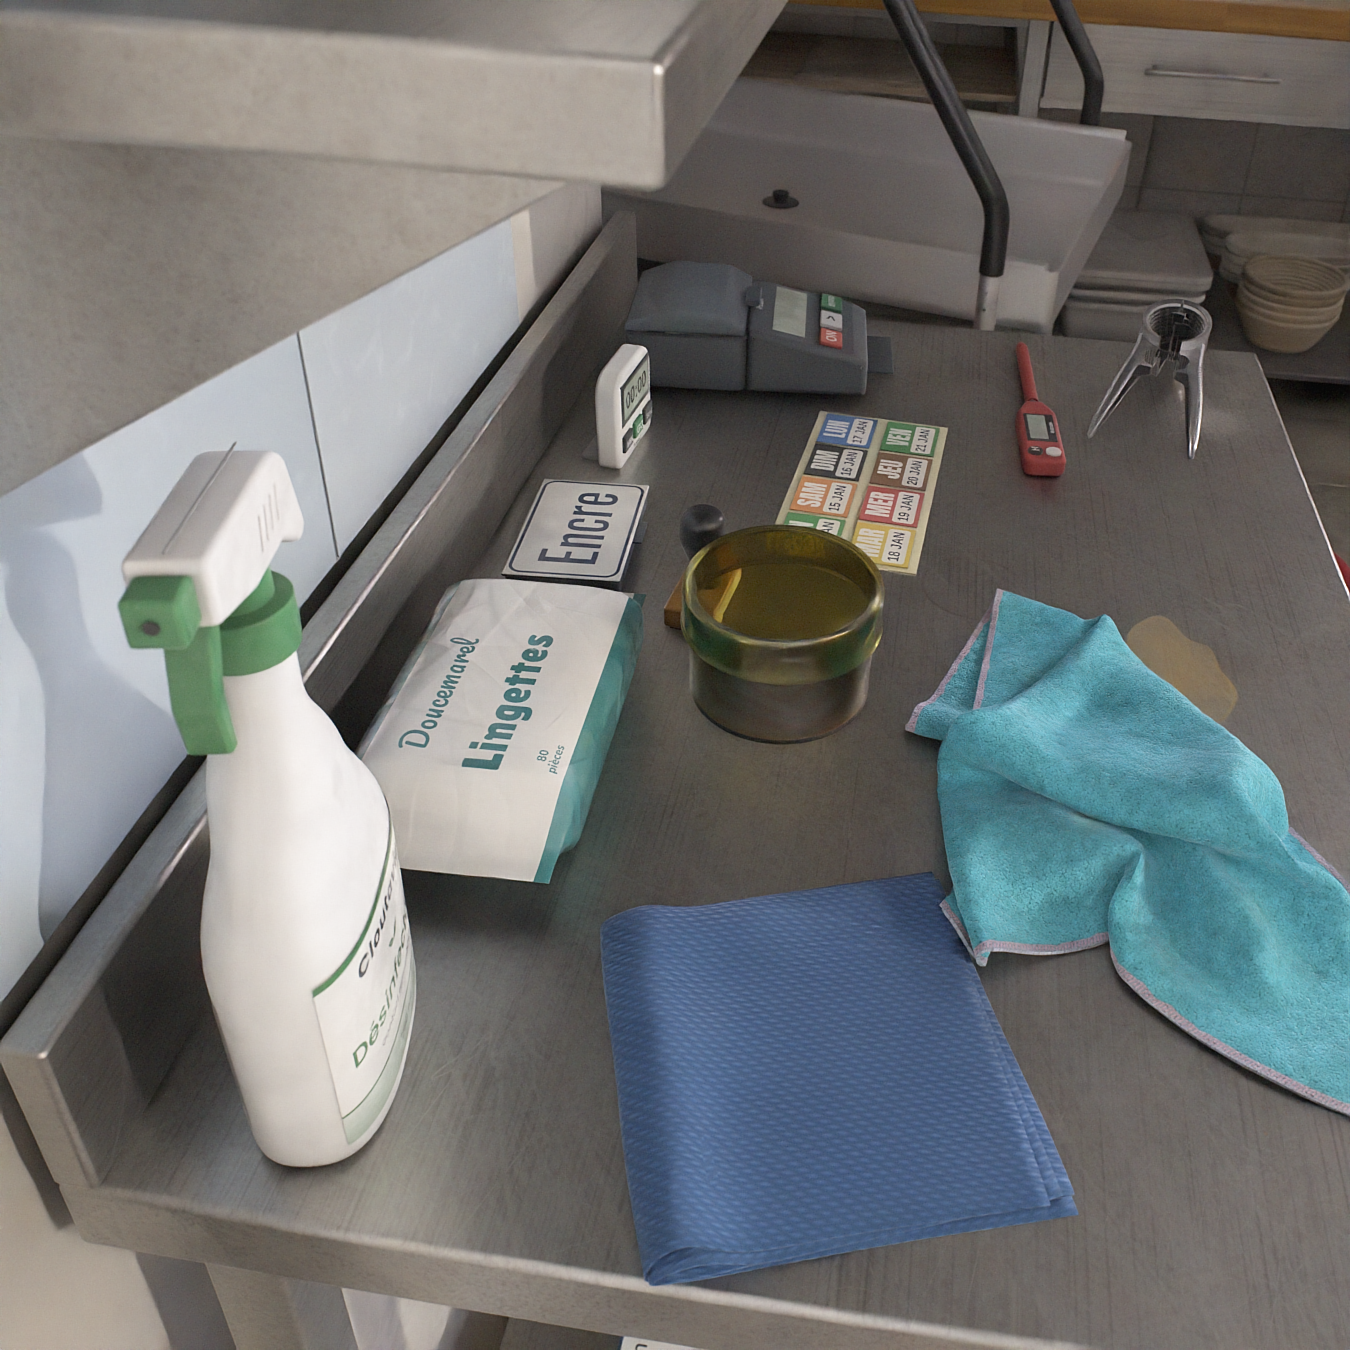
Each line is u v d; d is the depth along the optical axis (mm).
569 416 990
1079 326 2813
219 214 319
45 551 452
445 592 721
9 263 334
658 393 1028
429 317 767
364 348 685
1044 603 810
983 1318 455
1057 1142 512
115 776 507
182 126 255
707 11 276
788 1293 460
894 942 582
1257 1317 458
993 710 669
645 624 776
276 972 434
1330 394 3041
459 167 252
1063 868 605
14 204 325
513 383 860
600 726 641
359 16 253
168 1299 597
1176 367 1071
